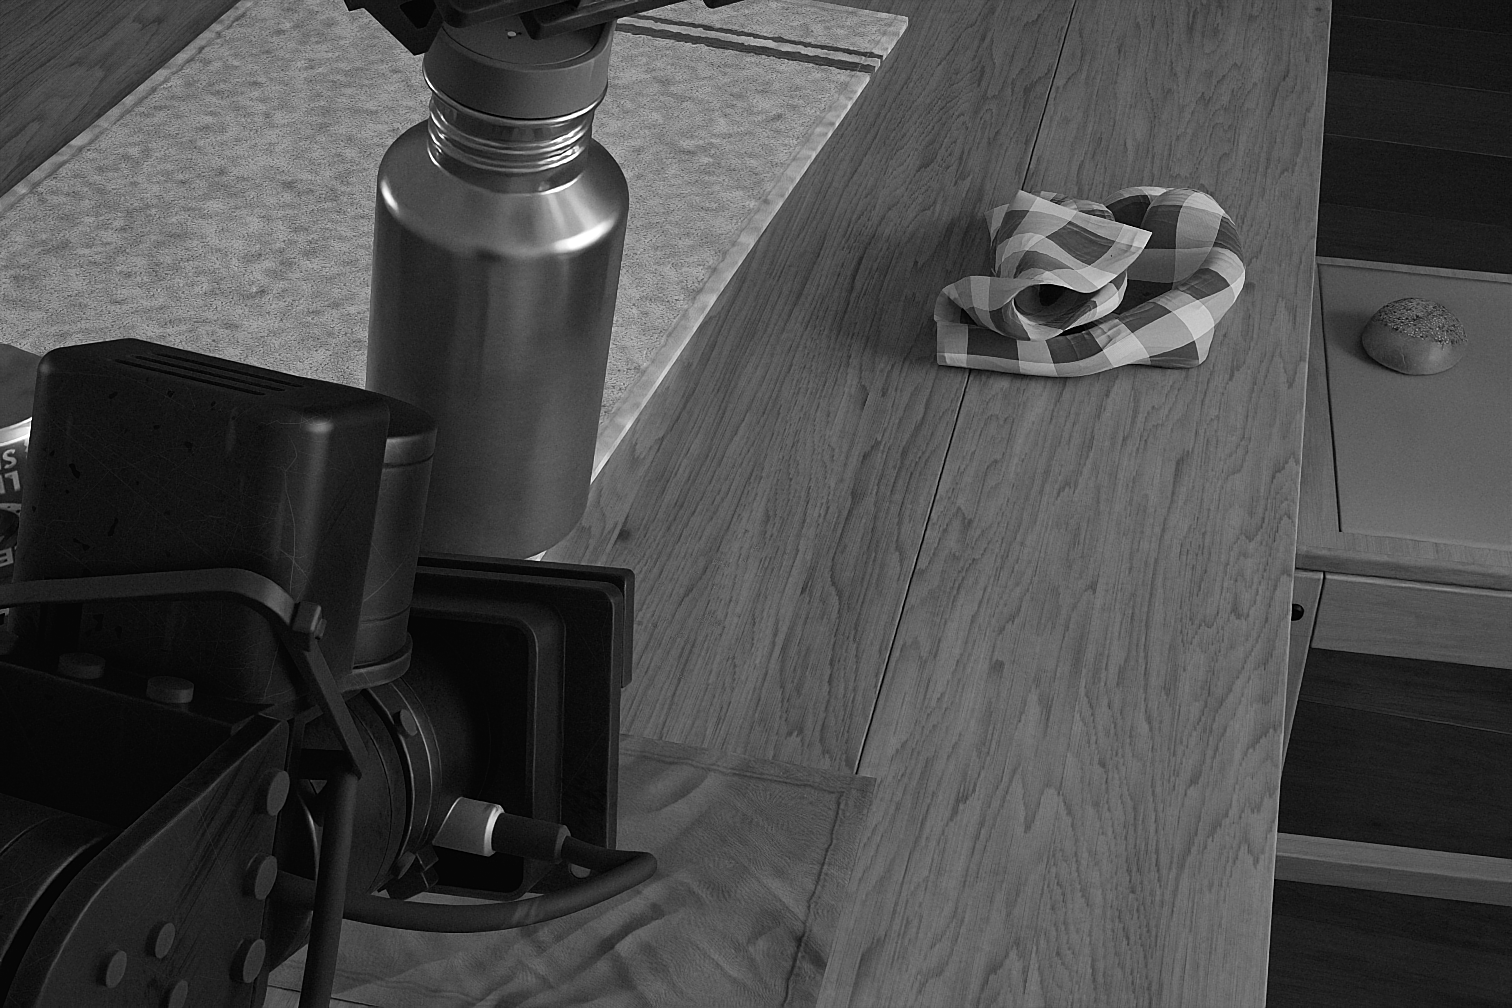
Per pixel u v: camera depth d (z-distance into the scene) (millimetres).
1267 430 1134
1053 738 948
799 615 1006
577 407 725
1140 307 1169
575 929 853
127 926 365
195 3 1484
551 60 650
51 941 348
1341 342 1775
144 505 408
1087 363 1152
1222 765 938
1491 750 2102
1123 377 1168
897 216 1293
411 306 692
